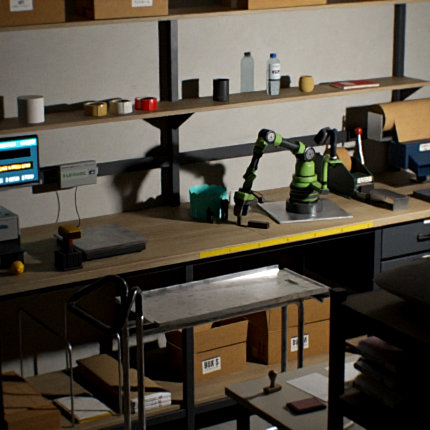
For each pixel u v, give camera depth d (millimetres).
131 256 5248
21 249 5140
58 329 5926
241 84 6157
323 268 6338
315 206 5854
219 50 6047
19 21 5159
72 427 5293
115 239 5291
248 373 5858
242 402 4152
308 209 5844
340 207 6005
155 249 5345
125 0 5403
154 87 5906
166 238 5508
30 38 5525
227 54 6076
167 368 5919
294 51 6278
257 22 6125
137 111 5663
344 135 6510
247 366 5942
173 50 5849
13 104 5552
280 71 6261
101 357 5917
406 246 5981
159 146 5992
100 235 5353
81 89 5710
